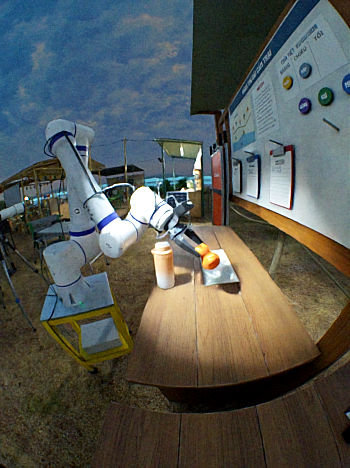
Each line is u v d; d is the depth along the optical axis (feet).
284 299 1.417
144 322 1.346
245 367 0.770
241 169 3.146
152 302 1.653
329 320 2.479
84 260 2.088
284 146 1.360
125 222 1.692
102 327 2.513
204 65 2.111
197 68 2.210
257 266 2.228
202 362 0.888
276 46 0.698
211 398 1.268
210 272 2.208
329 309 2.846
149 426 0.361
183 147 16.416
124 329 2.141
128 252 8.452
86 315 1.717
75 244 2.000
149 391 1.799
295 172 1.311
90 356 1.967
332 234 0.834
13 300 3.289
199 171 15.412
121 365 2.359
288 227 1.621
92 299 1.956
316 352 0.638
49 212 12.361
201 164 13.616
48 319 1.347
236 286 1.838
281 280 5.029
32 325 2.511
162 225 1.764
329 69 0.339
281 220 1.791
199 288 1.883
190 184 20.628
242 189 3.226
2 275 4.522
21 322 2.556
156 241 9.947
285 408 0.325
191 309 1.528
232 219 14.374
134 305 4.504
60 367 1.810
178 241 1.646
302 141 1.064
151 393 1.757
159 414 0.458
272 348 0.870
